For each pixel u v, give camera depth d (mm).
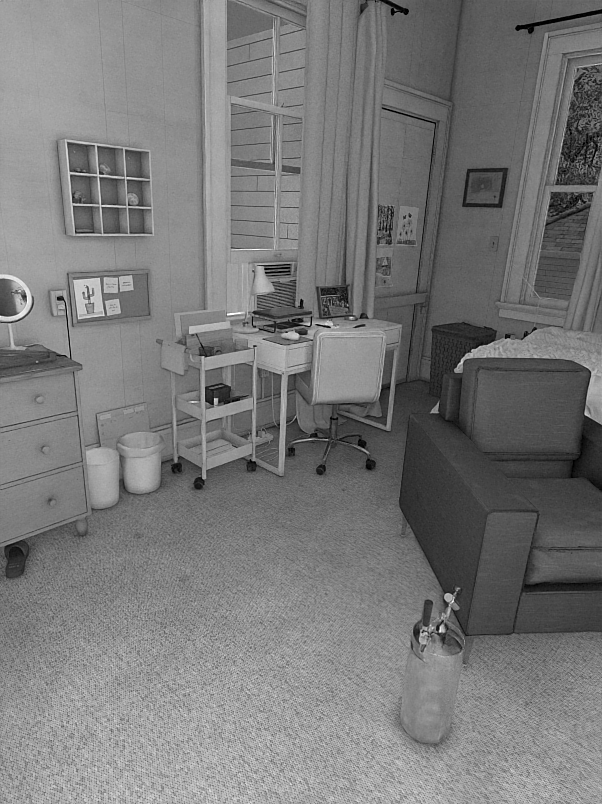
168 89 2688
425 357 5073
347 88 3392
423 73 4079
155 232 2840
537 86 3915
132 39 2502
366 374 3057
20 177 2320
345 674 1798
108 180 2587
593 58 3728
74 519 2405
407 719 1578
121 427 2978
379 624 2027
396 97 3900
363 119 3547
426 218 4613
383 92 3788
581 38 3679
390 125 3961
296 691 1726
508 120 4134
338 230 3679
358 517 2744
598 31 3605
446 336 4442
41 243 2450
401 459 3430
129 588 2158
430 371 4676
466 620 1775
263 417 3784
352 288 3878
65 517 2371
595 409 2507
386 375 4818
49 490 2284
